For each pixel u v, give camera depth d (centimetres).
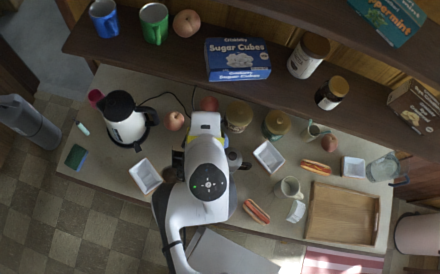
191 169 48.1
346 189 107.7
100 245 172.5
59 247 167.2
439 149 77.5
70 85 202.3
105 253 171.4
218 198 48.9
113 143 104.3
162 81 114.4
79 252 168.7
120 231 177.3
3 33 208.5
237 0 41.8
